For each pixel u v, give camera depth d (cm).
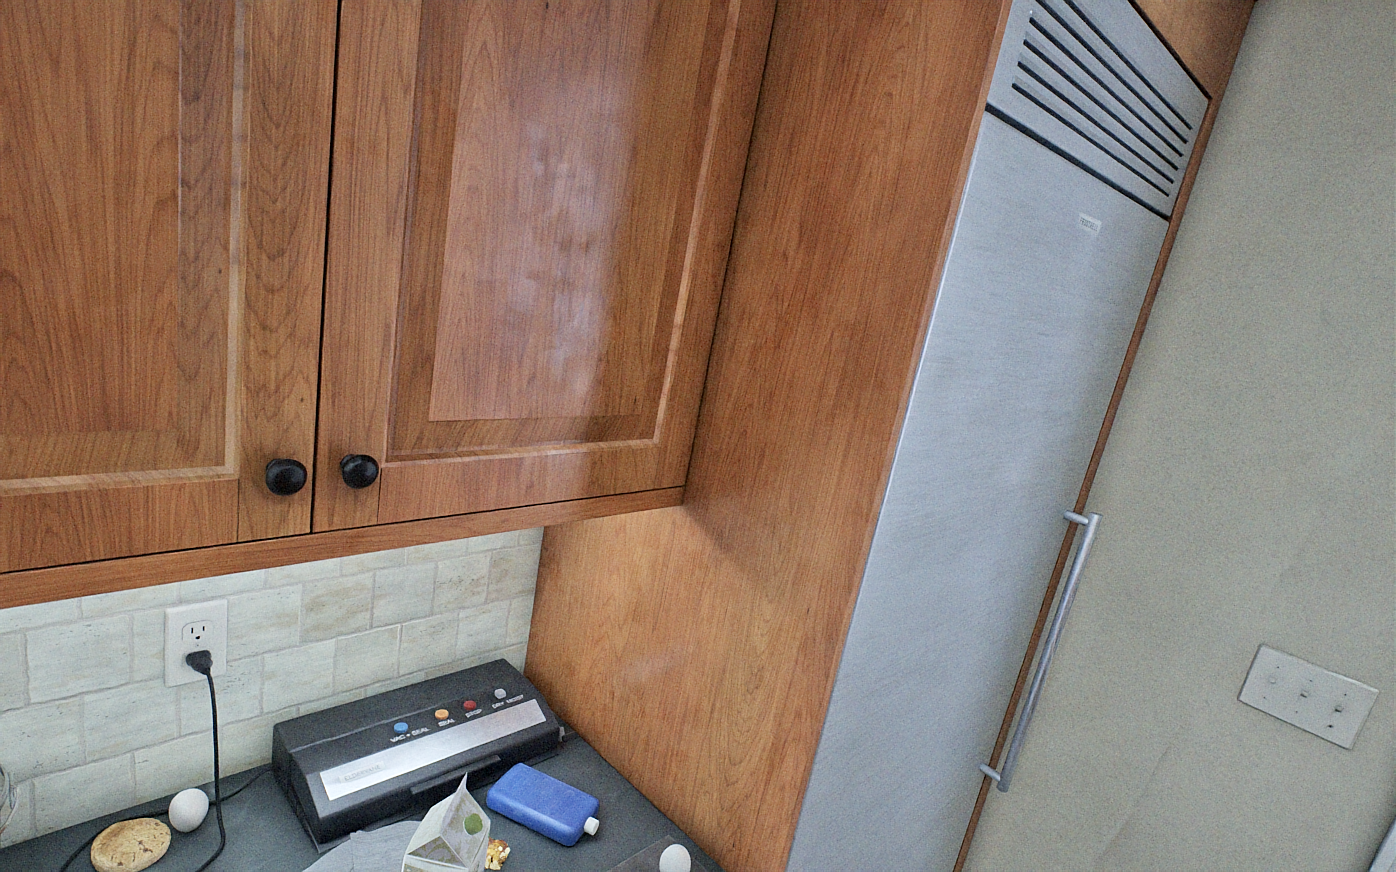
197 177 58.6
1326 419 124.3
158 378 60.7
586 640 129.0
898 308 84.8
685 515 110.4
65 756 93.4
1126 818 149.2
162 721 100.2
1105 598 149.4
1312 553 126.7
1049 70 86.2
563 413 90.2
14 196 51.6
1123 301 128.0
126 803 100.2
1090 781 153.5
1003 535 122.9
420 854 75.8
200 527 66.2
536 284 82.1
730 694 106.4
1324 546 125.5
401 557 117.3
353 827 102.1
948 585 113.0
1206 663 138.2
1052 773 158.6
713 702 108.9
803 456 95.1
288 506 70.9
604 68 79.7
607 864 106.1
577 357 89.0
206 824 100.3
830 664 94.3
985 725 150.2
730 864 108.6
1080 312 115.6
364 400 72.8
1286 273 126.7
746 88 94.0
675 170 90.4
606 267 87.9
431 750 111.7
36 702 89.5
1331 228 122.4
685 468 108.4
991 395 102.2
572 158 80.4
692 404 105.2
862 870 126.2
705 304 100.8
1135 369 143.2
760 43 93.3
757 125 96.8
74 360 56.6
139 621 94.5
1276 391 128.6
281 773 107.4
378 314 71.1
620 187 85.7
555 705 136.7
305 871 95.3
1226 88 130.8
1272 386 129.0
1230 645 135.5
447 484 82.1
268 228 62.6
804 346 94.0
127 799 100.2
